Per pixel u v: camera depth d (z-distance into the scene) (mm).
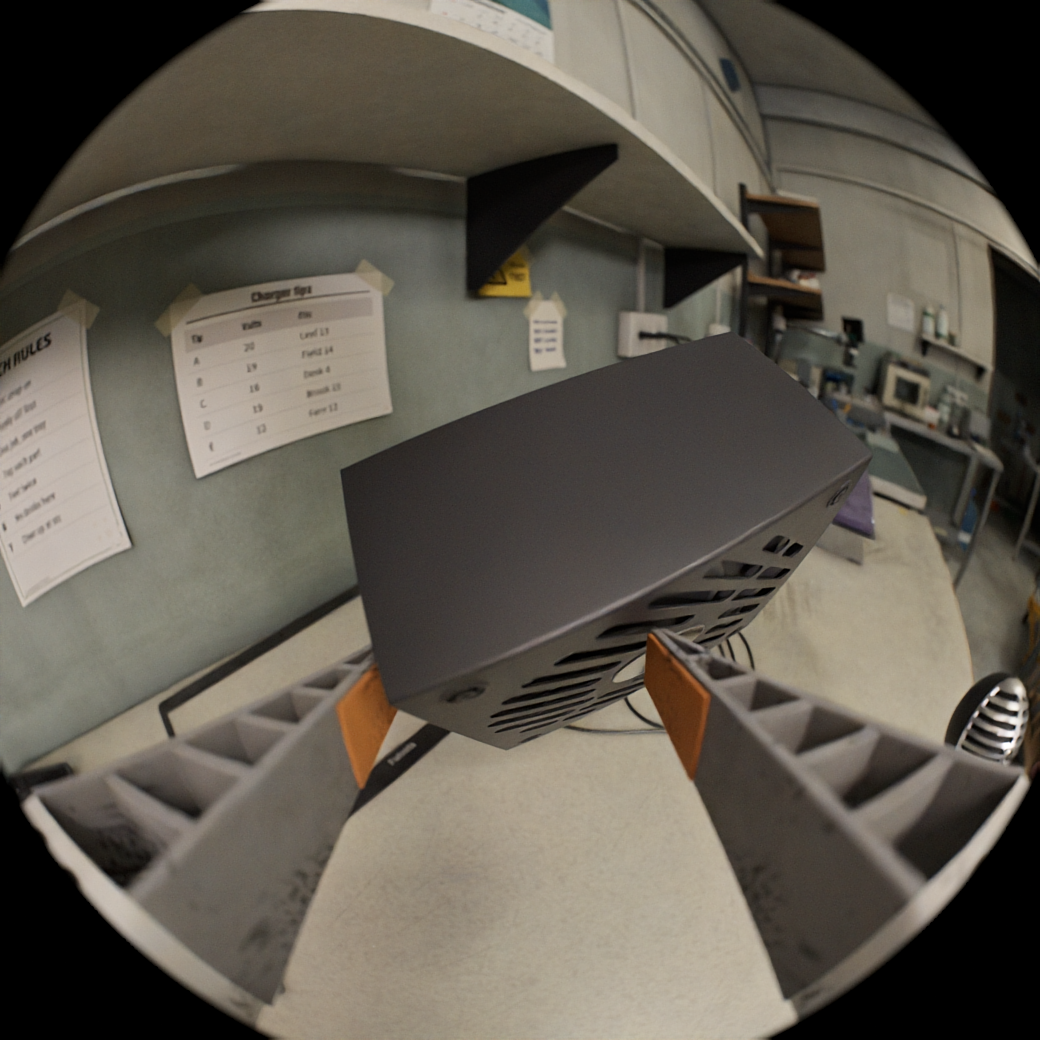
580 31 328
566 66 363
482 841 203
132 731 215
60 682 171
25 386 113
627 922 146
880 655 302
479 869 185
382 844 194
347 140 207
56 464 160
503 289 469
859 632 338
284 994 68
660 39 464
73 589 190
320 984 87
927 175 713
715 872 166
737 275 1245
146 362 210
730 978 88
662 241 664
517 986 109
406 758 256
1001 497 2278
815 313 1577
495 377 517
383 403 402
